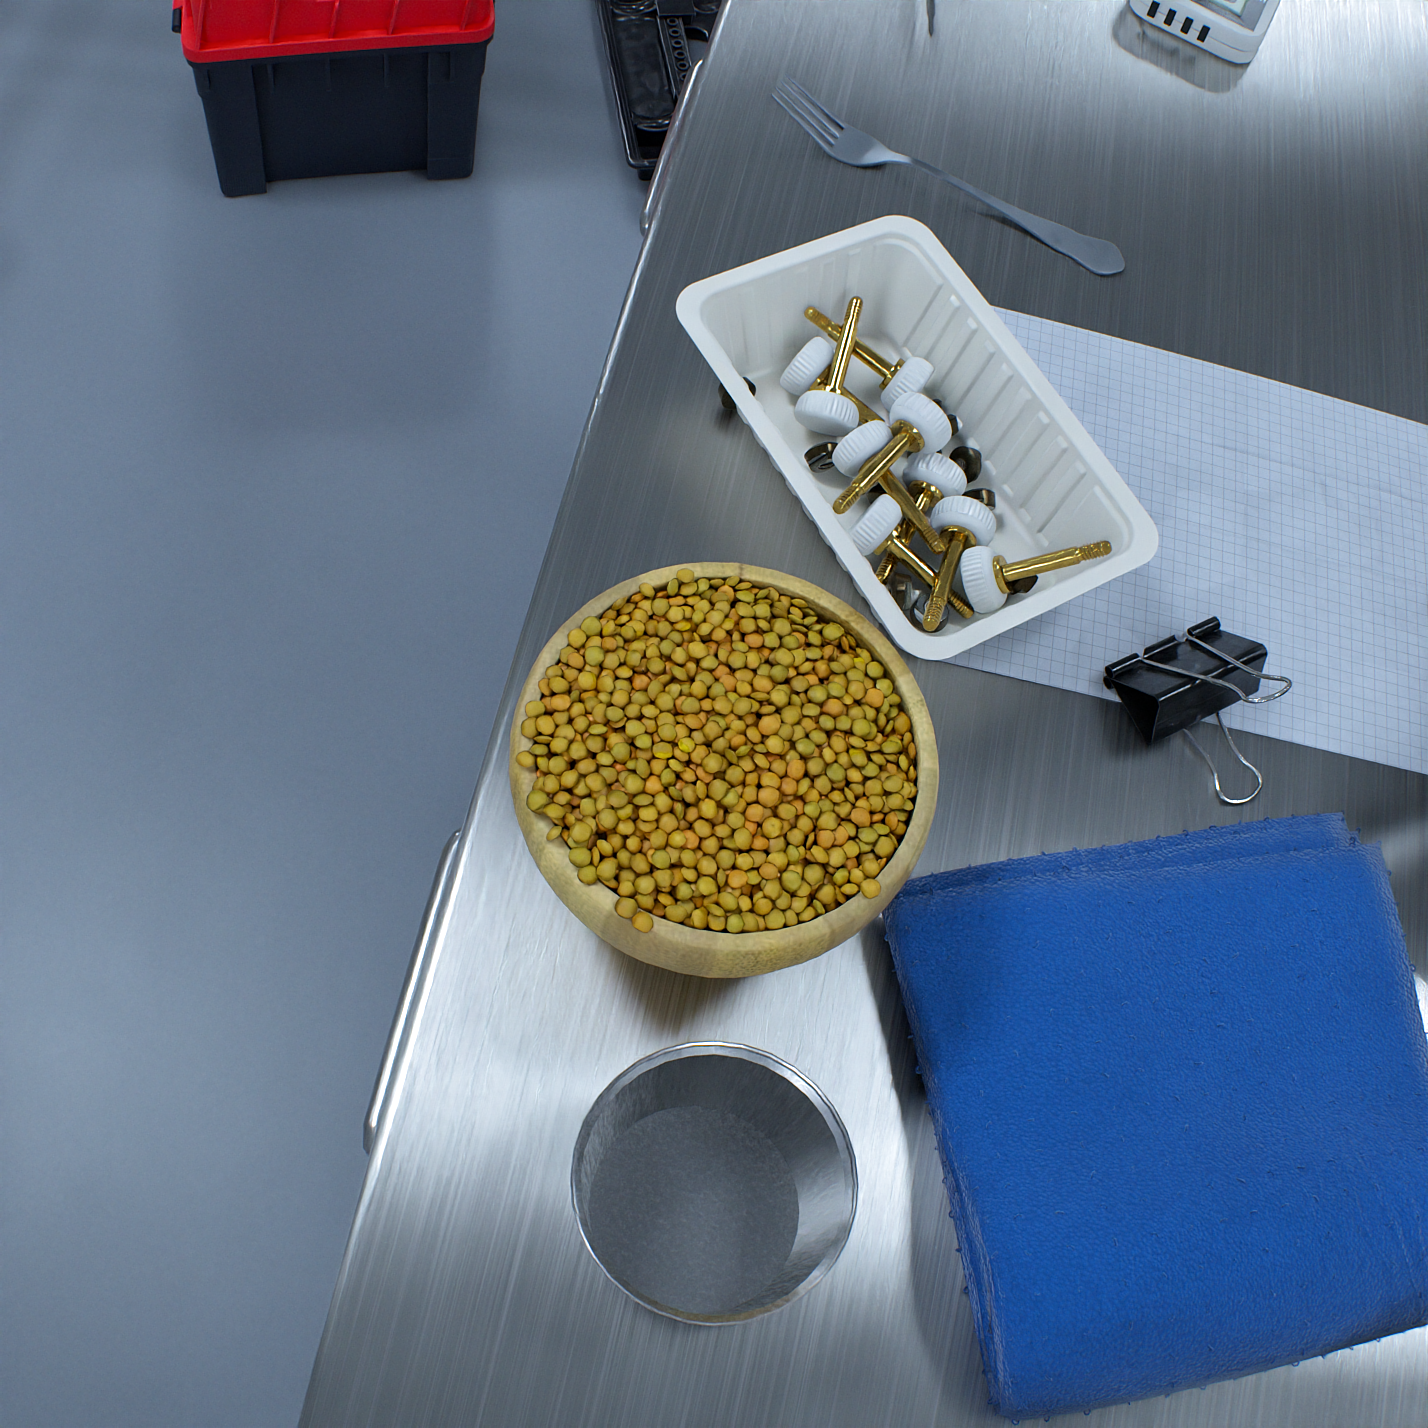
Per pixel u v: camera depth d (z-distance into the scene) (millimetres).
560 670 476
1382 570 635
